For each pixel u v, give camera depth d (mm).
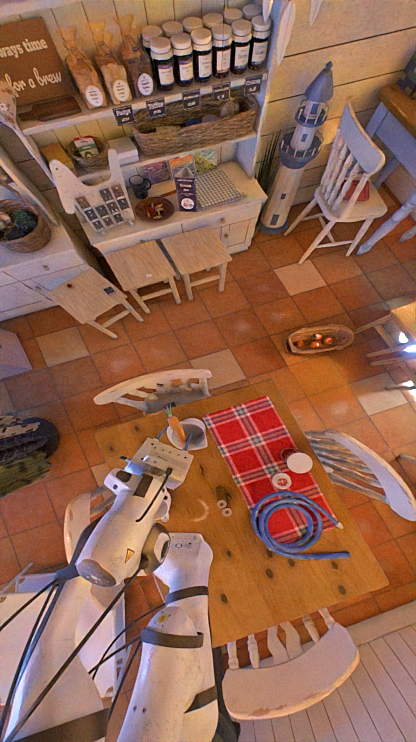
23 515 1498
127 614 1403
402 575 1448
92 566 327
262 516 798
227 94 923
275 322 1743
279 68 1028
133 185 1227
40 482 1534
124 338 1714
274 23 787
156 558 390
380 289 1795
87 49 806
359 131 995
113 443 857
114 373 1667
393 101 1158
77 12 729
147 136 975
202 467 843
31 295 1516
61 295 1292
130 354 1693
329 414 1623
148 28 773
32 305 1625
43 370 1669
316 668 688
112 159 962
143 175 1291
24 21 711
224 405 884
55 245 1226
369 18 959
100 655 1176
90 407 1623
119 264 1328
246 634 752
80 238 1595
